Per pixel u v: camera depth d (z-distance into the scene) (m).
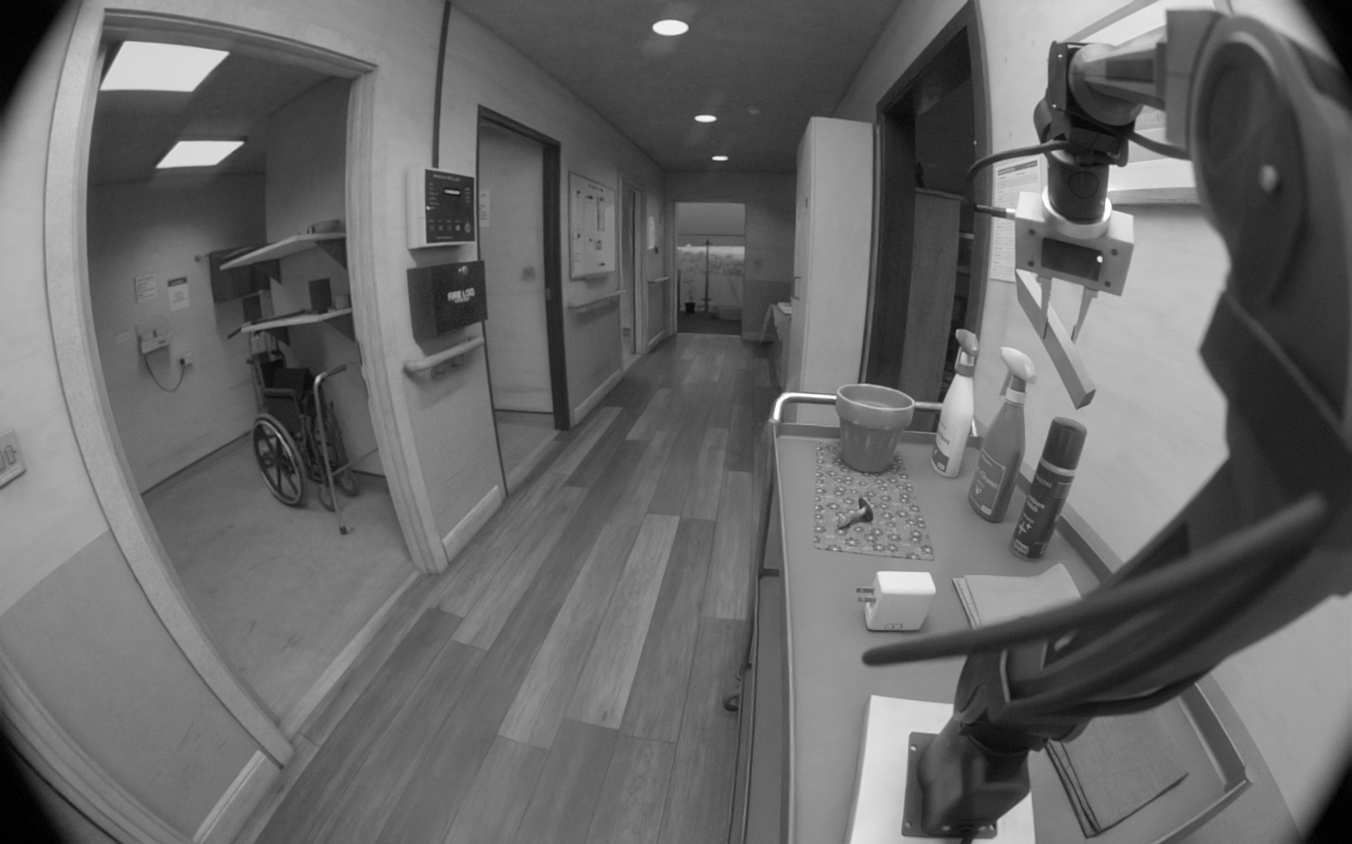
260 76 1.068
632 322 5.430
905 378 2.248
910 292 2.078
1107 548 0.489
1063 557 0.478
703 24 1.613
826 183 1.953
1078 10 0.344
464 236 1.611
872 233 2.061
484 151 2.618
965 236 5.375
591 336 3.573
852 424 0.718
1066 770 0.202
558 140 2.478
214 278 2.161
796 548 0.556
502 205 2.760
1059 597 0.387
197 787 0.387
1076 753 0.211
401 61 1.054
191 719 0.467
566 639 1.452
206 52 0.622
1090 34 0.338
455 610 1.523
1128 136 0.148
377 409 1.411
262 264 1.745
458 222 1.552
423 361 1.489
